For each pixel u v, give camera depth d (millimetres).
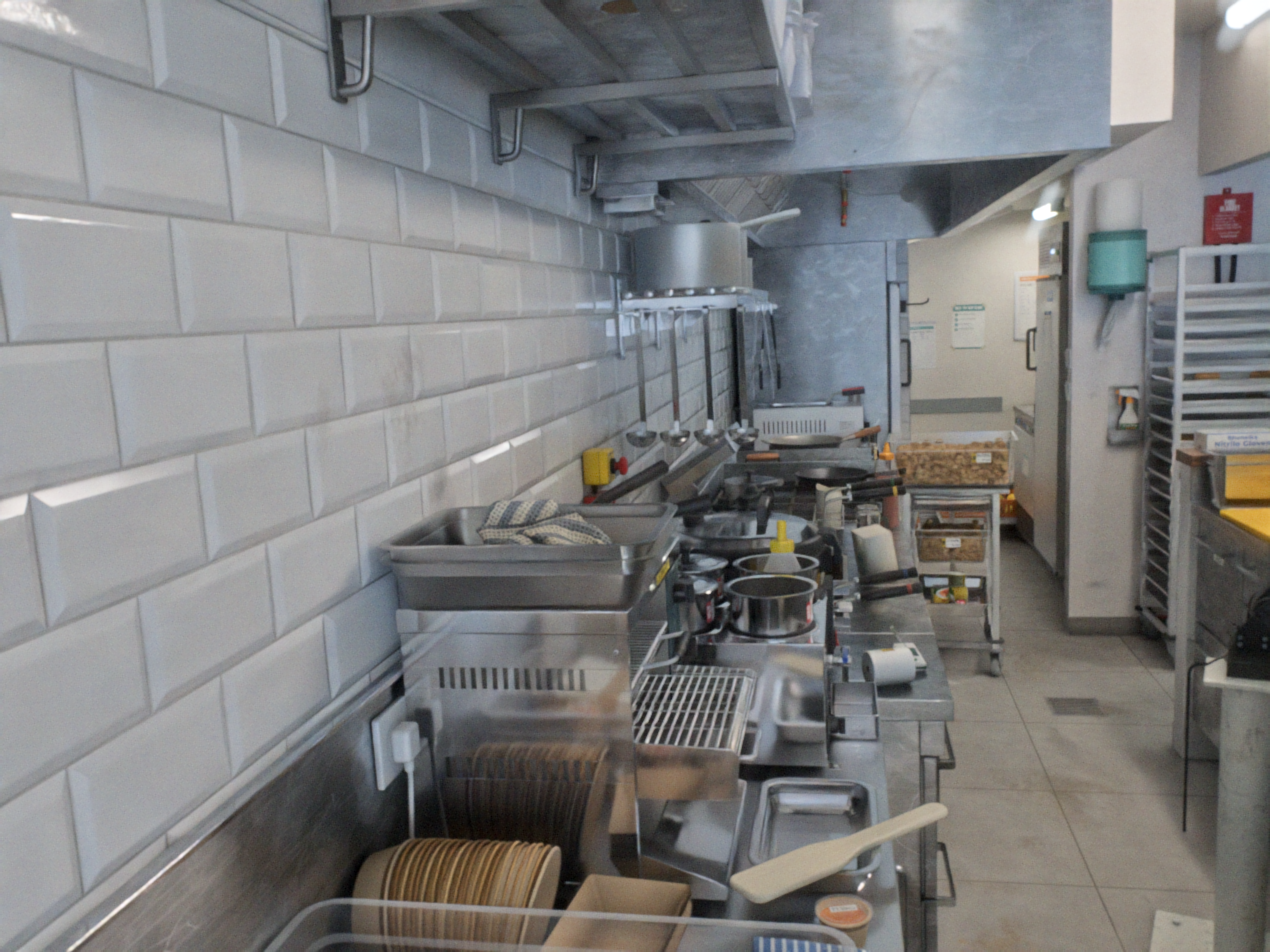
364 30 1186
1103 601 5107
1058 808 3435
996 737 4009
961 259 7315
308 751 1074
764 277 5506
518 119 1748
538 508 1454
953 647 5061
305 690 1117
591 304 2445
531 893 1114
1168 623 4595
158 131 892
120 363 842
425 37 1479
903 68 2258
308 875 1086
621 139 2355
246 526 1012
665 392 3452
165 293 898
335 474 1192
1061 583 6075
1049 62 2206
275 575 1067
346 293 1227
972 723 4151
